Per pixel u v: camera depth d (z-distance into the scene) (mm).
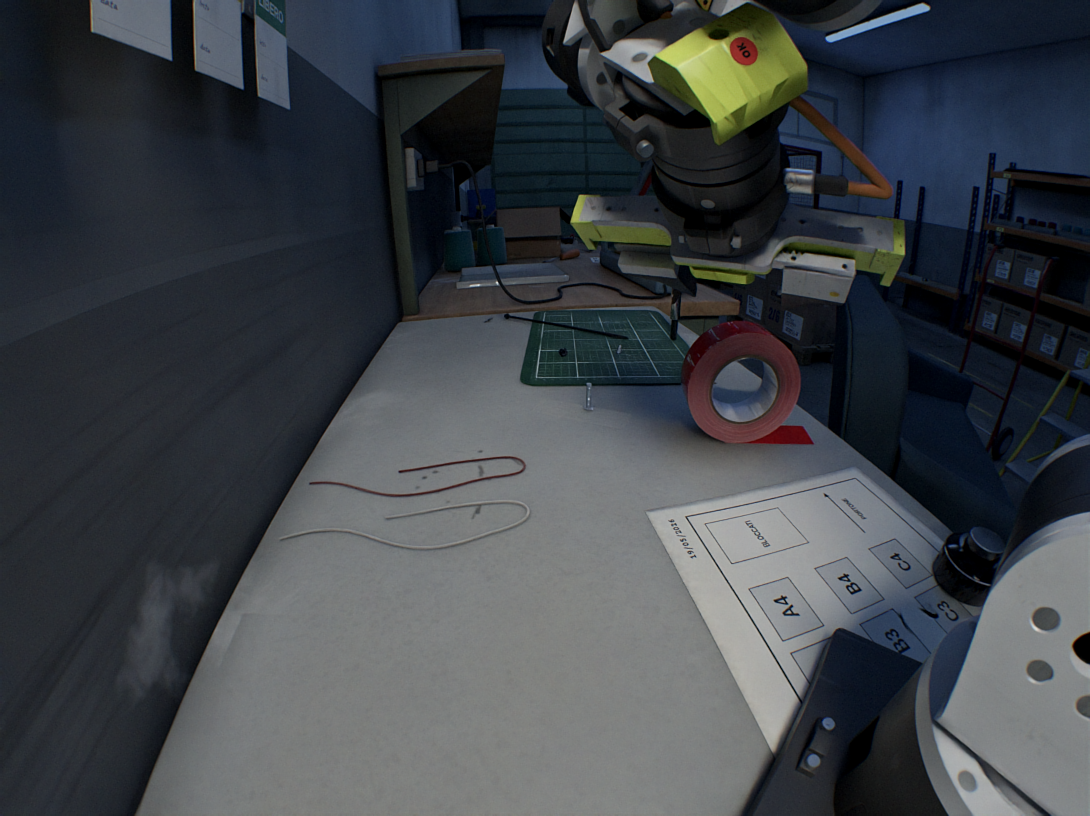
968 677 63
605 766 145
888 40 3256
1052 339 2520
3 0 59
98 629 122
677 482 325
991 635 59
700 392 355
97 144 128
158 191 180
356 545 273
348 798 129
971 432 1134
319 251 440
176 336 207
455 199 2475
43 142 97
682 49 102
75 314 130
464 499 319
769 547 252
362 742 153
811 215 181
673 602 223
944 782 59
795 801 107
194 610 193
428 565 258
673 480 328
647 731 157
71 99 105
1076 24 1478
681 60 101
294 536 279
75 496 125
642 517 292
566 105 4713
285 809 119
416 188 844
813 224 180
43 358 113
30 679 81
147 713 134
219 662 180
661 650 196
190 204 212
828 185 145
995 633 58
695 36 101
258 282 307
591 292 989
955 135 3486
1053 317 2627
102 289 146
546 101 4677
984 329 3365
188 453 213
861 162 131
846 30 3272
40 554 102
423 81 670
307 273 407
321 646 199
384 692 178
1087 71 1662
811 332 2892
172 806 106
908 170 4427
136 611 149
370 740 154
